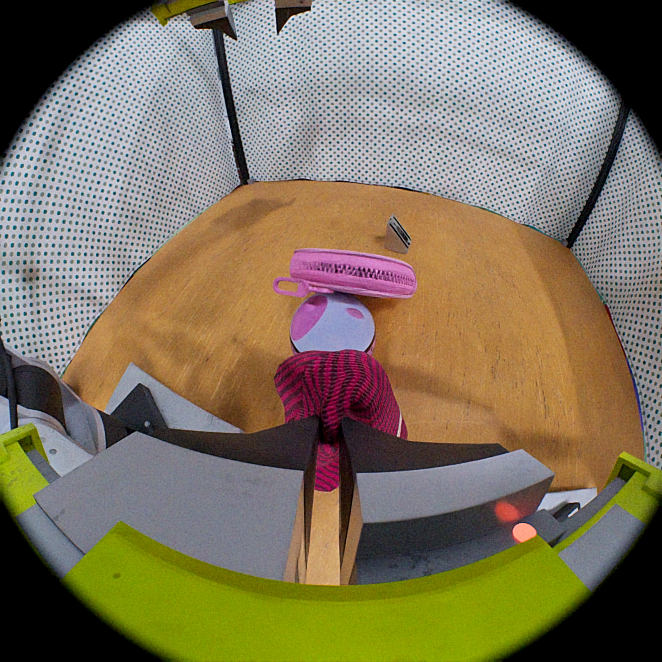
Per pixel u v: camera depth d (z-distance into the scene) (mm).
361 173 545
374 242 372
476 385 214
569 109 145
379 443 51
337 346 166
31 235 120
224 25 64
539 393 196
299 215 448
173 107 279
